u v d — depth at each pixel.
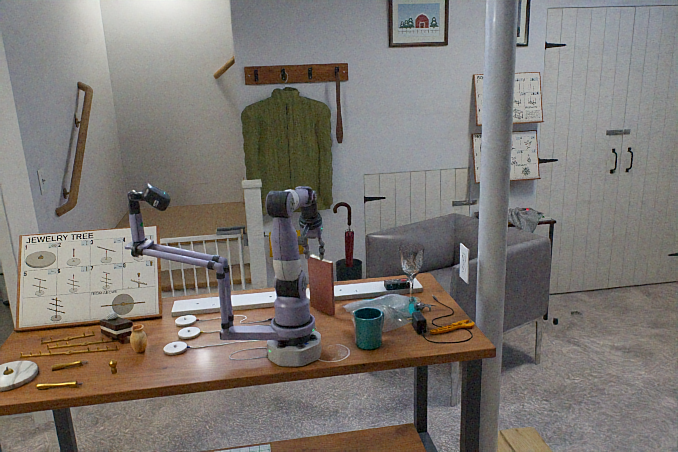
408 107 3.495
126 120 4.189
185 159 4.333
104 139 3.802
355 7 3.289
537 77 3.558
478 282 1.855
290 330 1.501
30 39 2.616
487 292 1.834
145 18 4.030
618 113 3.739
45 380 1.497
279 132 3.305
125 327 1.673
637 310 3.745
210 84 4.219
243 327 1.551
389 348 1.600
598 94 3.680
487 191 1.750
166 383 1.463
